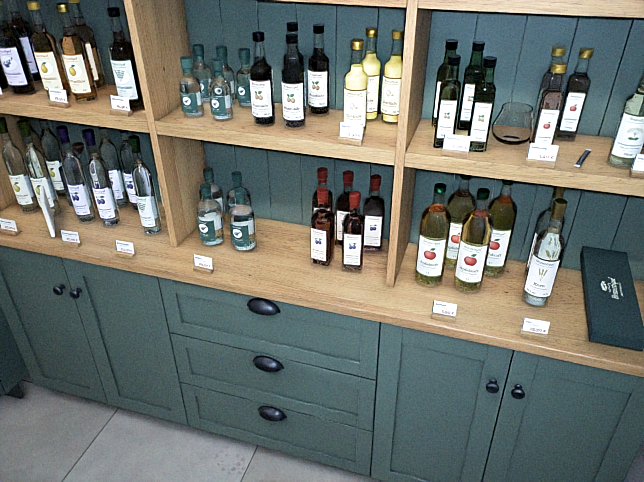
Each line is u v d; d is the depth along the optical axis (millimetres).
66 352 2073
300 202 1808
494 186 1576
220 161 1819
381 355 1578
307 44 1523
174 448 2108
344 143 1401
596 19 1288
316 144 1408
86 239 1797
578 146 1370
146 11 1419
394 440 1769
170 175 1647
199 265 1646
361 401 1707
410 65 1233
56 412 2254
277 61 1575
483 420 1589
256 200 1859
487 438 1623
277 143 1442
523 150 1356
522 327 1408
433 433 1695
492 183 1572
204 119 1542
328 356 1648
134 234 1818
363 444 1815
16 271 1902
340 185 1727
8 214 1929
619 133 1238
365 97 1376
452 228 1563
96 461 2069
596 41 1311
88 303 1864
